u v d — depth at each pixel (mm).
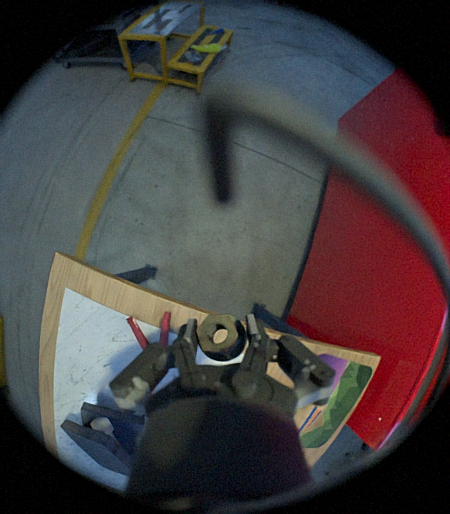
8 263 1124
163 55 943
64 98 1171
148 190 1259
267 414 73
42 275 1167
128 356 375
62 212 1190
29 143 1139
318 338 839
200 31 1059
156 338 382
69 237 1197
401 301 497
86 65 1184
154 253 1261
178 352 145
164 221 1269
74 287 365
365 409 441
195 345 187
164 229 1269
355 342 626
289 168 1360
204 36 1054
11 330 1114
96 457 265
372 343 550
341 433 1422
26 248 1150
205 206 1297
